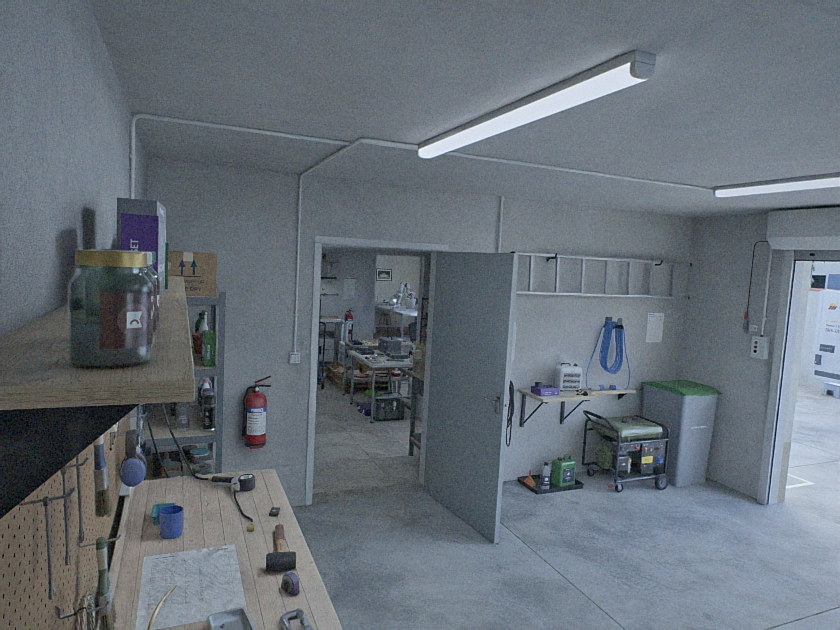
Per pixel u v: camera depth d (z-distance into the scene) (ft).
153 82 6.685
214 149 10.936
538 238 16.521
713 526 14.627
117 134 6.668
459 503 14.282
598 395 18.015
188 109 7.894
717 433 17.855
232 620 5.320
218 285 13.197
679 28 4.441
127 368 1.922
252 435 13.330
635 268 18.073
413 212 14.911
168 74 6.343
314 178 13.810
